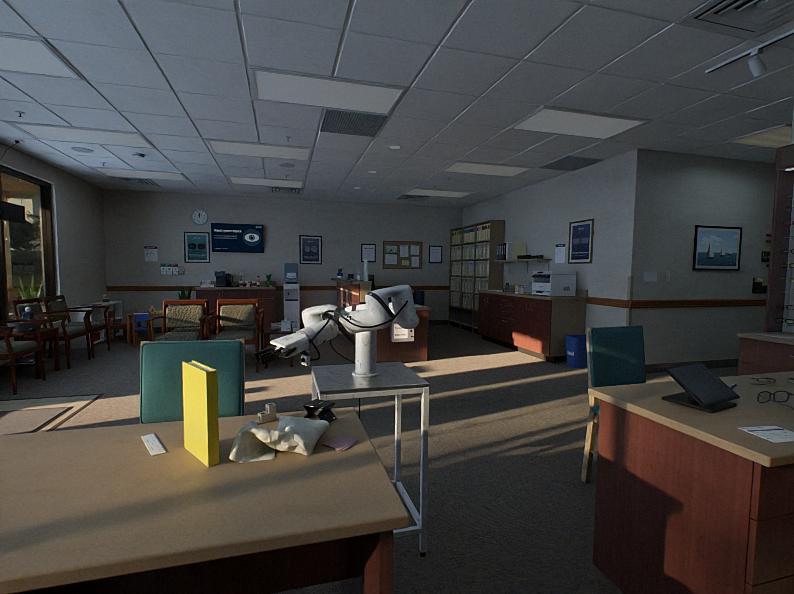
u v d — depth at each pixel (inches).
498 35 97.51
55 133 170.91
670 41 99.38
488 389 166.25
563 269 235.03
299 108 142.58
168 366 68.40
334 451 42.33
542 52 104.87
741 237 205.17
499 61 109.54
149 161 214.69
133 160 213.00
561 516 80.11
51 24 94.71
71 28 96.22
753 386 68.29
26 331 177.18
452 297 363.70
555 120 151.26
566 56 106.71
